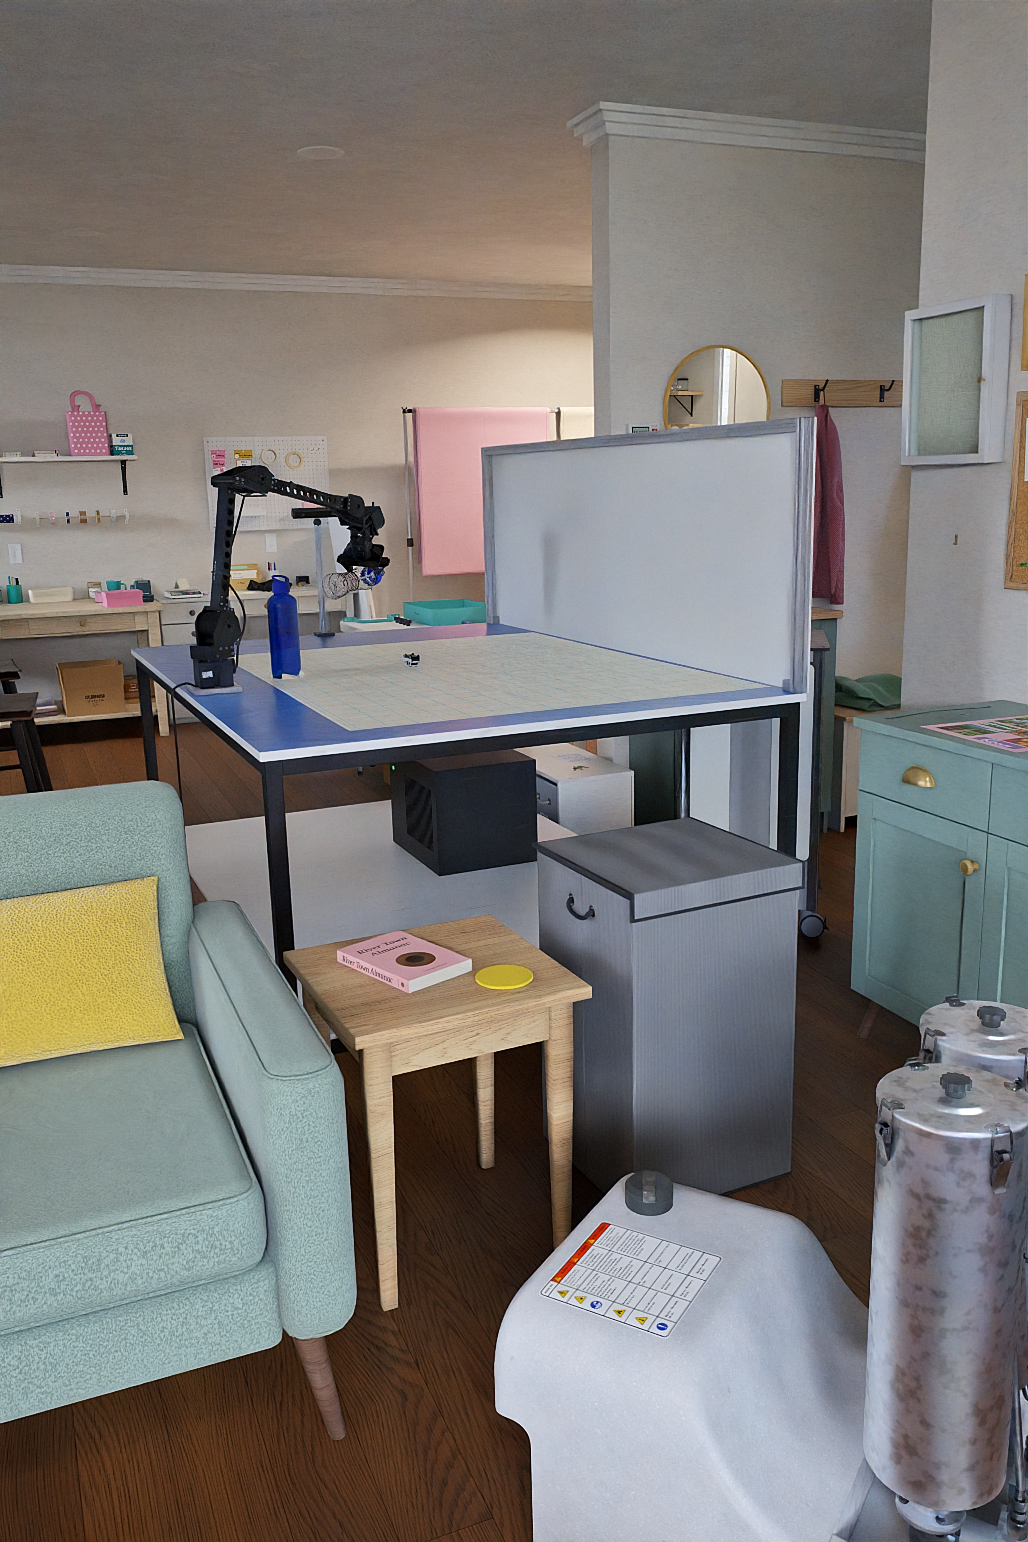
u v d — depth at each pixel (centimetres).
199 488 764.3
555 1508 153.8
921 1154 125.0
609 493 371.8
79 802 219.3
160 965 214.8
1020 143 287.6
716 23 353.9
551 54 376.1
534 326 825.0
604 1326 151.0
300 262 711.9
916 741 273.2
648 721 280.3
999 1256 126.0
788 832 302.6
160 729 708.6
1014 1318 129.9
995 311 292.9
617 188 439.0
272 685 327.3
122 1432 185.0
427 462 781.3
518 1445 180.6
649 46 371.3
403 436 806.2
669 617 348.6
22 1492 174.4
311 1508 170.4
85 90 398.5
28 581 737.8
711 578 327.0
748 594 312.6
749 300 467.4
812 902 371.8
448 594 839.4
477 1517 168.2
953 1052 141.1
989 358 294.9
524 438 802.5
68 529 740.5
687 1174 236.5
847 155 469.8
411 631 440.3
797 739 298.2
